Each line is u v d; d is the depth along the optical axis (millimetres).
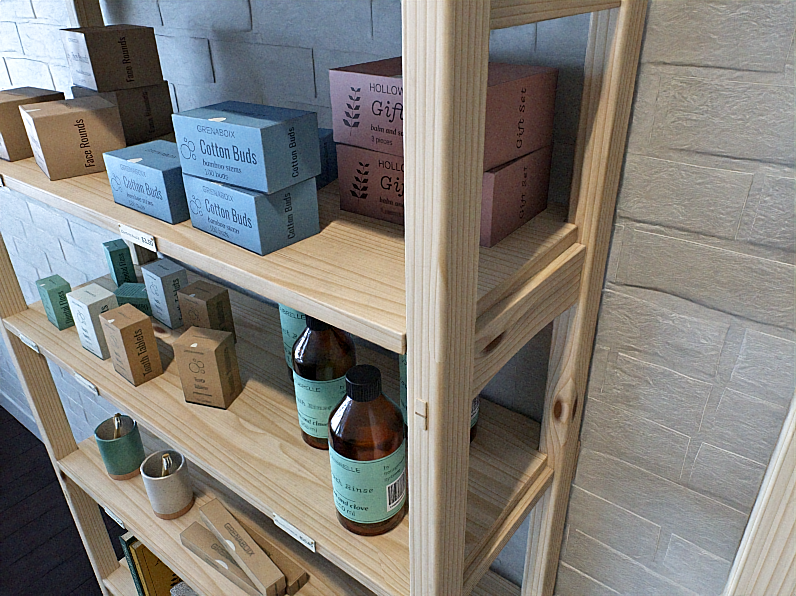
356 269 506
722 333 594
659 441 685
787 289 542
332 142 695
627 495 743
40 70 1259
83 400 1956
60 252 1583
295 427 771
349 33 732
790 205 515
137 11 976
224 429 771
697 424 647
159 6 940
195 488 1112
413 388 430
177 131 541
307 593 922
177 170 588
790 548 300
